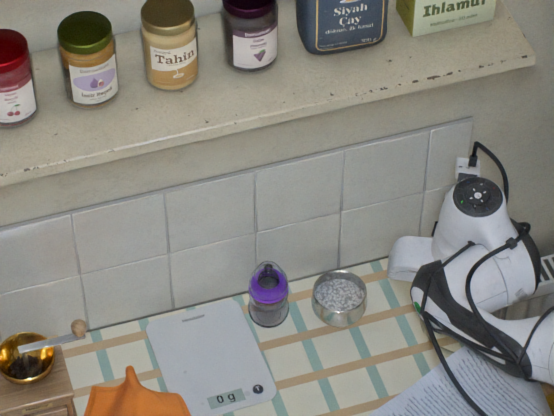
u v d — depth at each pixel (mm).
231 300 2599
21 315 2502
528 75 2442
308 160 2430
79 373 2525
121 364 2535
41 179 2291
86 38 1946
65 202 2343
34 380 2352
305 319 2590
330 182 2485
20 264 2410
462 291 2014
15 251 2384
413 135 2460
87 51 1942
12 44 1942
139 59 2085
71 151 1969
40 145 1978
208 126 1994
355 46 2073
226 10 1996
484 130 2511
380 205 2567
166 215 2429
